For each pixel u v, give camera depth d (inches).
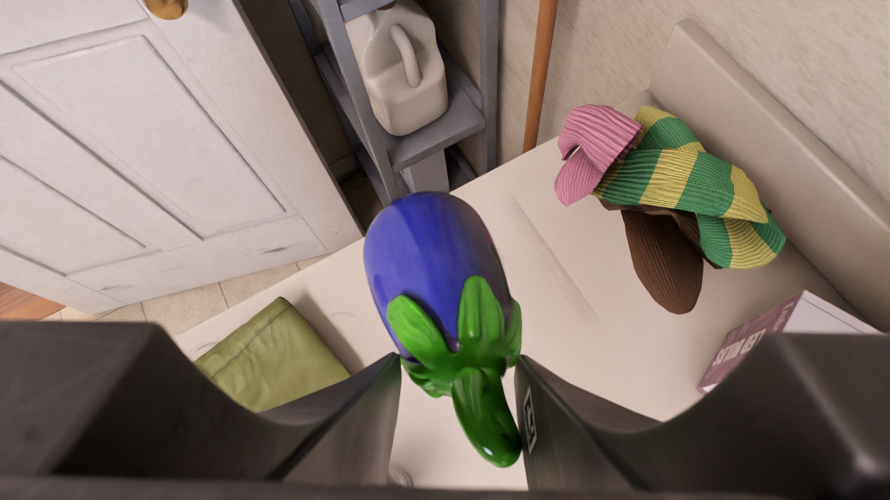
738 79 17.46
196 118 35.22
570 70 28.42
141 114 33.72
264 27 41.63
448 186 53.76
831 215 16.52
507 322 5.80
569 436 3.27
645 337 17.80
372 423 4.16
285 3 40.82
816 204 16.84
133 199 41.30
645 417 3.17
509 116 40.18
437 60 36.55
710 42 18.18
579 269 18.96
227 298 58.12
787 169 17.21
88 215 41.99
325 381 17.09
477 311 5.45
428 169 49.12
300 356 17.48
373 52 33.85
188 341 19.08
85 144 35.27
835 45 14.58
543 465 4.12
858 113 14.94
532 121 31.04
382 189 55.72
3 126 31.73
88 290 52.94
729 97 17.96
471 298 5.52
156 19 27.78
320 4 24.66
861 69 14.25
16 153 33.95
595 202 19.99
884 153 14.82
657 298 15.72
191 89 33.20
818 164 16.04
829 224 16.76
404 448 17.01
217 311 57.59
